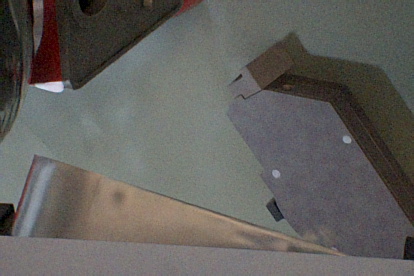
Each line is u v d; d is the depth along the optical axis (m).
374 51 0.557
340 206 0.586
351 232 0.590
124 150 0.668
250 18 0.583
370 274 0.104
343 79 0.573
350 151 0.567
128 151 0.666
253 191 0.635
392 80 0.560
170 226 0.154
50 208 0.155
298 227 0.605
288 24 0.574
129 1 0.499
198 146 0.639
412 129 0.567
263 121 0.584
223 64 0.604
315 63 0.577
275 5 0.572
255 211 0.641
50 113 0.683
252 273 0.102
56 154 0.696
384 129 0.575
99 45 0.492
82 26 0.472
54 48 0.475
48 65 0.481
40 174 0.158
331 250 0.155
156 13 0.527
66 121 0.679
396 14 0.542
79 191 0.154
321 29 0.566
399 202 0.569
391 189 0.569
